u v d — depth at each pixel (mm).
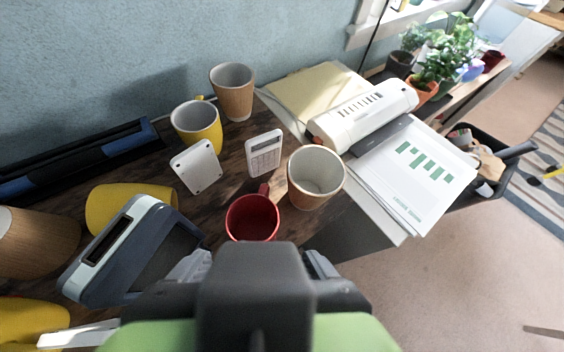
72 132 421
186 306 71
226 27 451
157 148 440
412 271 1043
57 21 302
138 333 58
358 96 522
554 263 1125
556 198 1358
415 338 895
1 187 294
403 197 444
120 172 408
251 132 493
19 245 262
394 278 1019
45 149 415
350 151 472
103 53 359
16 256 263
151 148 437
